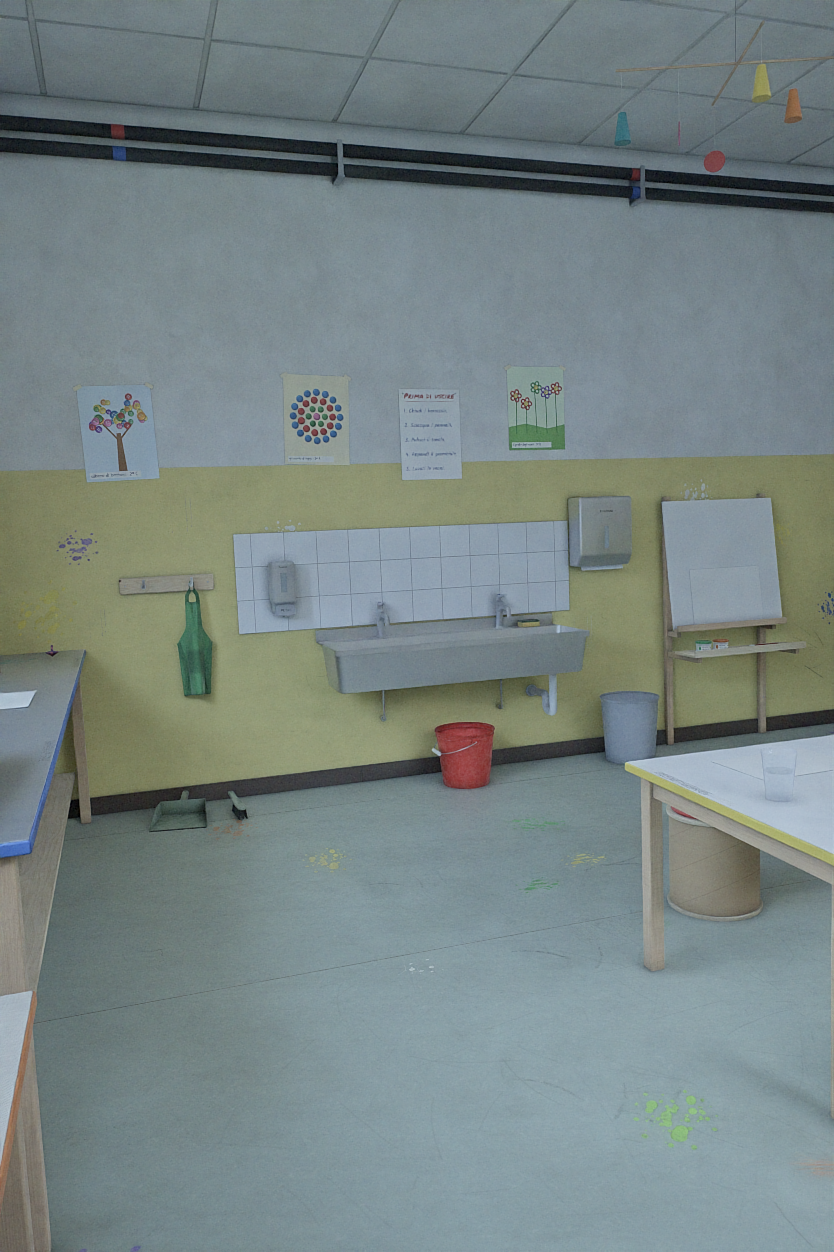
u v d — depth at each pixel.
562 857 3.371
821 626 5.222
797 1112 1.892
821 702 5.267
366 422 4.340
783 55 3.724
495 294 4.476
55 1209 1.704
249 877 3.301
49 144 3.752
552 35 3.498
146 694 4.143
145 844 3.699
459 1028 2.259
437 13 3.314
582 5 3.301
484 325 4.473
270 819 3.954
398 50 3.562
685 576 4.813
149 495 4.074
